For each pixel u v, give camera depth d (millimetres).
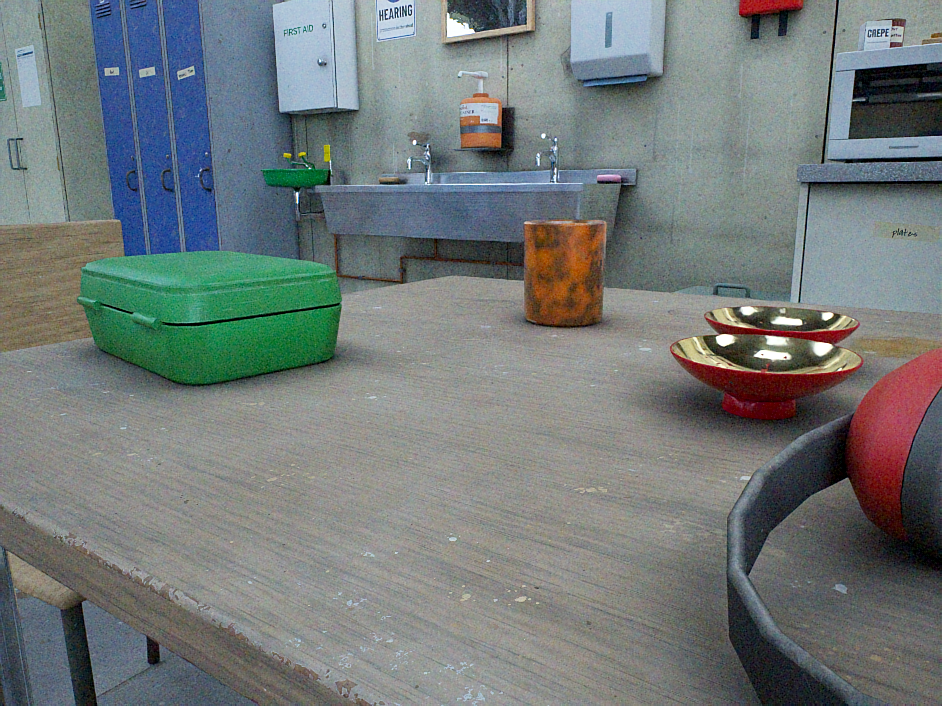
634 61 2393
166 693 1297
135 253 3730
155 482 336
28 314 1094
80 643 831
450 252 3127
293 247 3638
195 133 3265
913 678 199
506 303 831
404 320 733
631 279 2668
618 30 2392
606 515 299
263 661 218
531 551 270
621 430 401
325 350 557
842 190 1698
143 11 3323
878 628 222
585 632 221
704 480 333
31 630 1486
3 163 4244
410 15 3019
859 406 272
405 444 382
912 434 241
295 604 237
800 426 405
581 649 213
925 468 235
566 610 232
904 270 1655
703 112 2413
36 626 1499
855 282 1718
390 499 316
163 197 3498
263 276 513
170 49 3259
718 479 334
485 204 2504
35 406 455
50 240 1111
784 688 174
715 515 298
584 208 2317
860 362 402
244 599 240
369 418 426
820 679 162
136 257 617
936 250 1613
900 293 1668
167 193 3473
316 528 290
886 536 279
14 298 1074
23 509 310
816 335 486
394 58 3111
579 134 2683
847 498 312
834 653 210
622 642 216
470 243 3057
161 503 314
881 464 247
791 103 2255
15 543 315
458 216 2585
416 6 2996
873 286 1697
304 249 3655
